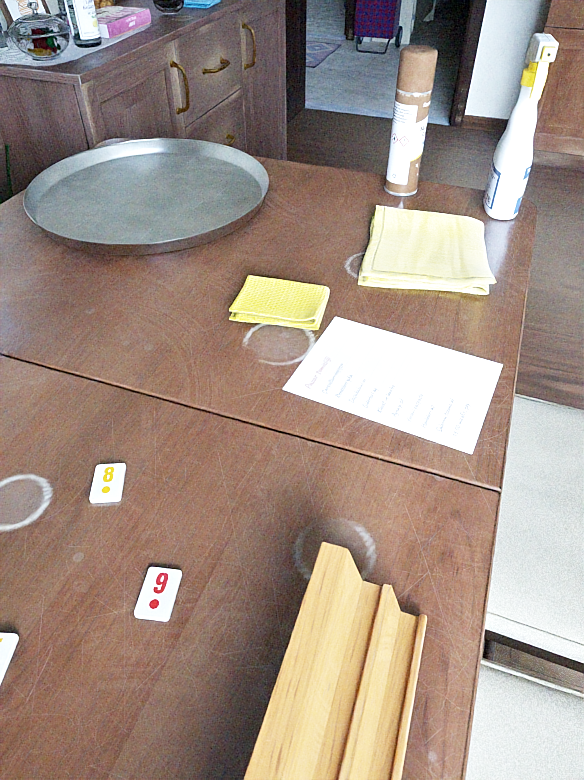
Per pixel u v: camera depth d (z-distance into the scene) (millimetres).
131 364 664
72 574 473
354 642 397
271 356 674
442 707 400
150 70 1548
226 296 763
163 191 988
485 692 666
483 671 684
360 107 3570
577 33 2502
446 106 3580
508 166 856
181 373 652
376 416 602
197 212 932
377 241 847
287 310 718
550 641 720
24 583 468
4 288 778
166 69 1618
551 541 802
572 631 719
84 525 507
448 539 497
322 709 356
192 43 1707
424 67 842
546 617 730
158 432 587
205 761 377
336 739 354
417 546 492
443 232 863
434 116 3452
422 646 419
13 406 615
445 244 843
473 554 486
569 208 2581
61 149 1451
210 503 524
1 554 487
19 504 524
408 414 604
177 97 1701
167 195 977
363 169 2893
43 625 443
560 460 916
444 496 529
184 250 849
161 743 384
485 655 963
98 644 432
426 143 3141
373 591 424
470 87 3176
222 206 947
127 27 1559
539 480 889
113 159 1088
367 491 533
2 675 413
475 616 447
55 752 381
